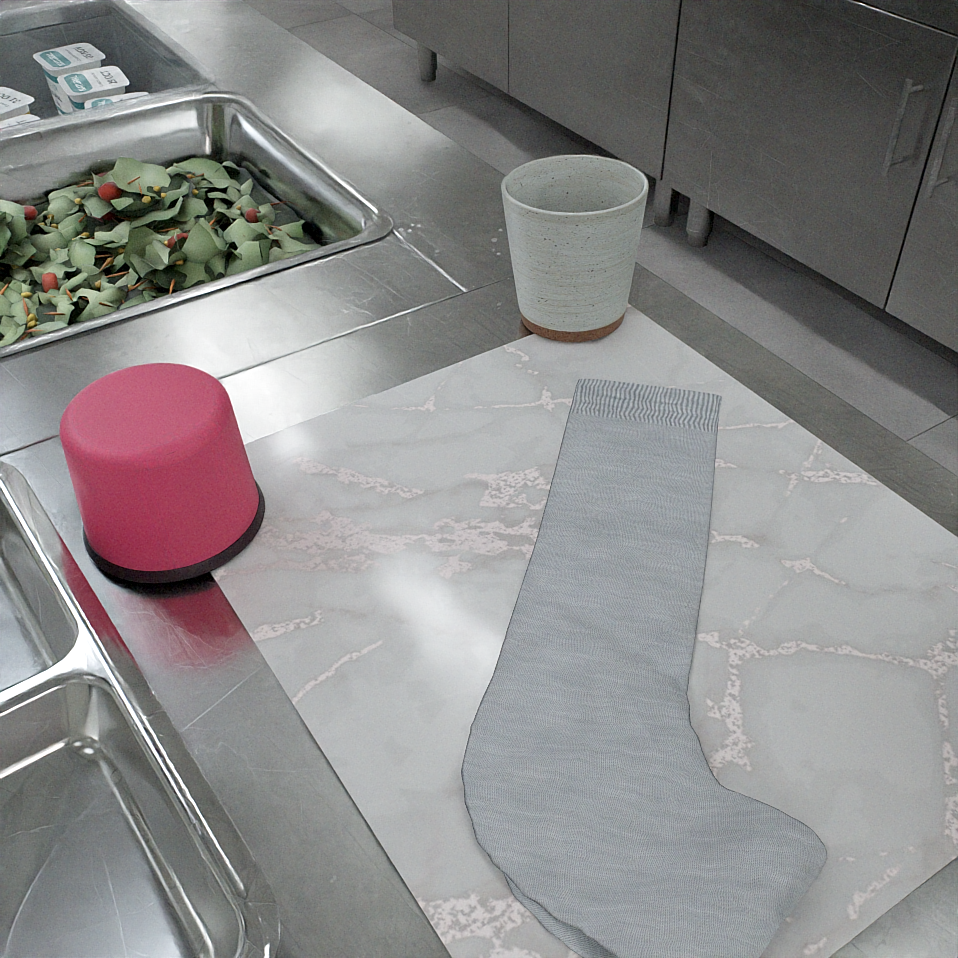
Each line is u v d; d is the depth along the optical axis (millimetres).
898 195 1860
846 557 508
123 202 851
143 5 1143
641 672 454
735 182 2192
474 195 799
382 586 496
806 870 371
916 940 370
